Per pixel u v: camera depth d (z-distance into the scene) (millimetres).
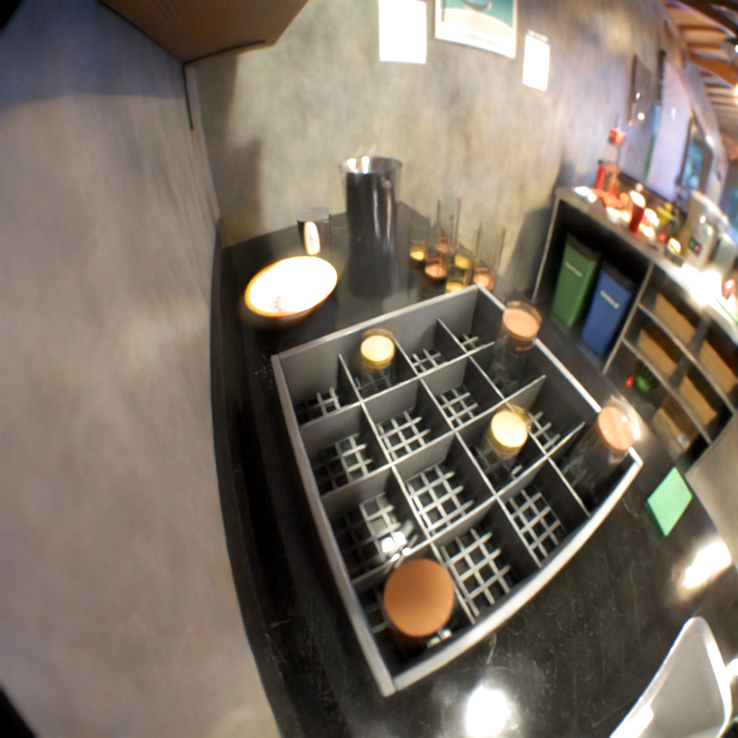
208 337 459
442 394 497
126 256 191
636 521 325
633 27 971
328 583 322
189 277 407
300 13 670
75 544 69
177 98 412
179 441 234
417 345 553
